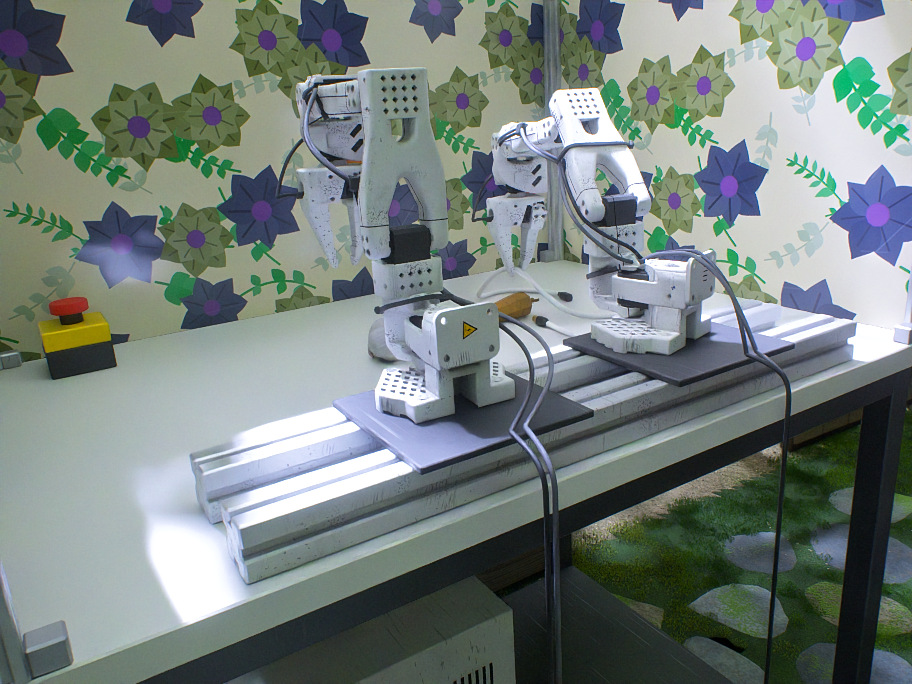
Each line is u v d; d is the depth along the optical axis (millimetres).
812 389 694
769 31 877
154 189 936
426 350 548
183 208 959
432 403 542
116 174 909
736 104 936
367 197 566
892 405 802
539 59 1195
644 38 1039
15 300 882
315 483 478
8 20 818
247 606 431
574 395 591
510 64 1169
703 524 1954
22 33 827
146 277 954
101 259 921
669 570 1768
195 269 984
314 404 714
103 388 793
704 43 957
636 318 702
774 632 1551
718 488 2132
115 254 929
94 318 867
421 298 578
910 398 2562
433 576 514
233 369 828
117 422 700
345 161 720
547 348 563
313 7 989
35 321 898
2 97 831
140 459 619
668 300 656
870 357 747
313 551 460
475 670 865
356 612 486
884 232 811
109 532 511
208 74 939
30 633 385
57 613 428
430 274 601
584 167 703
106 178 904
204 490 504
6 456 641
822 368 717
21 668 372
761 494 2080
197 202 966
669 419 613
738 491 2104
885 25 766
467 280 1181
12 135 844
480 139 1171
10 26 820
